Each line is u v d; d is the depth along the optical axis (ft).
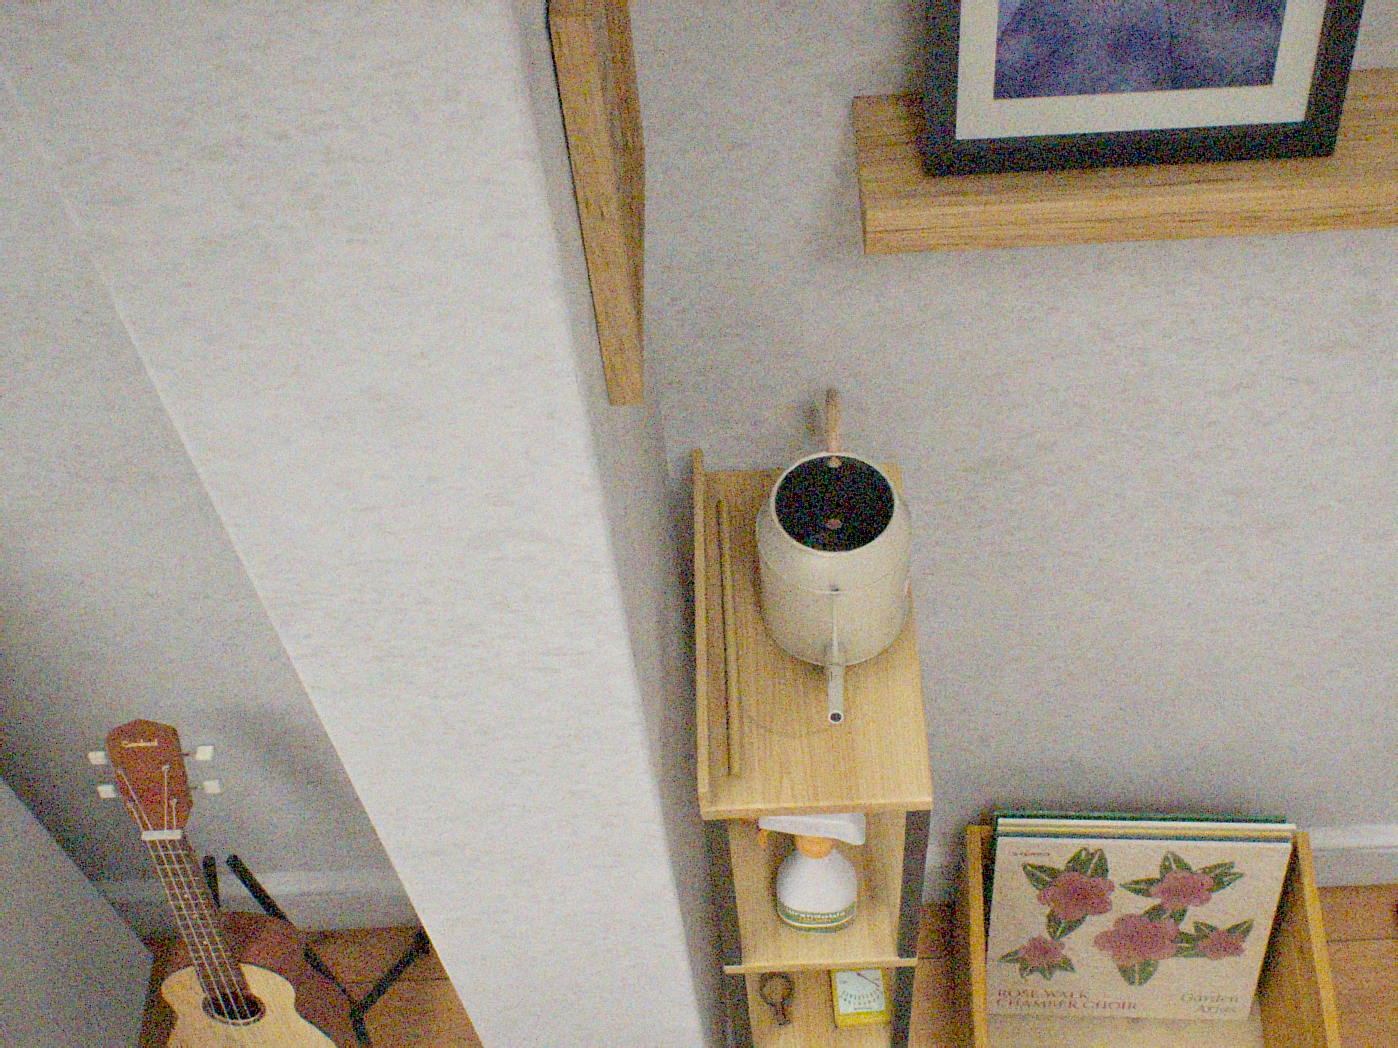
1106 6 3.313
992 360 4.398
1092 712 5.905
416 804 3.822
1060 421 4.607
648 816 3.901
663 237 4.013
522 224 2.394
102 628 5.312
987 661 5.611
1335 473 4.828
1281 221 3.446
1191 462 4.769
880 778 4.055
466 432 2.763
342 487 2.872
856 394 4.494
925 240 3.464
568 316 2.560
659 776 3.881
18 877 5.677
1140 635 5.505
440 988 6.945
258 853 6.637
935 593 5.274
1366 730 6.062
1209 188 3.397
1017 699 5.819
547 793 3.796
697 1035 5.086
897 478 4.557
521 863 4.086
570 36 2.444
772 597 4.120
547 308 2.533
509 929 4.406
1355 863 6.835
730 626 4.284
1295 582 5.277
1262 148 3.476
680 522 4.937
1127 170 3.510
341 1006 6.176
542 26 2.396
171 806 5.274
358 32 2.122
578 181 2.668
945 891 6.953
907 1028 5.287
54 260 4.022
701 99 3.682
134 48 2.133
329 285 2.482
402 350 2.599
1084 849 6.093
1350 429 4.668
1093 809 6.516
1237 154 3.485
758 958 4.839
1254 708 5.912
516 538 3.005
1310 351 4.402
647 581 3.804
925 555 5.106
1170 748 6.133
